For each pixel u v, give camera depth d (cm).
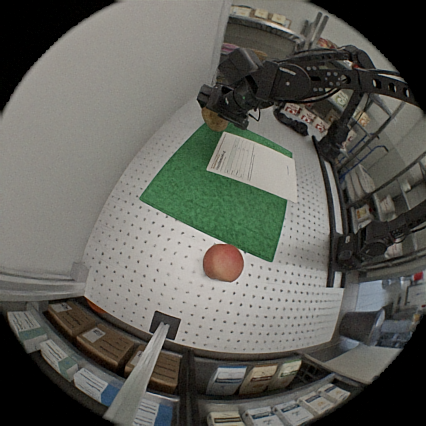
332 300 29.3
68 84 6.8
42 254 12.1
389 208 77.0
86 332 40.9
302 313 27.5
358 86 5.9
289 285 30.5
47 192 12.5
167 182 36.0
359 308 98.5
